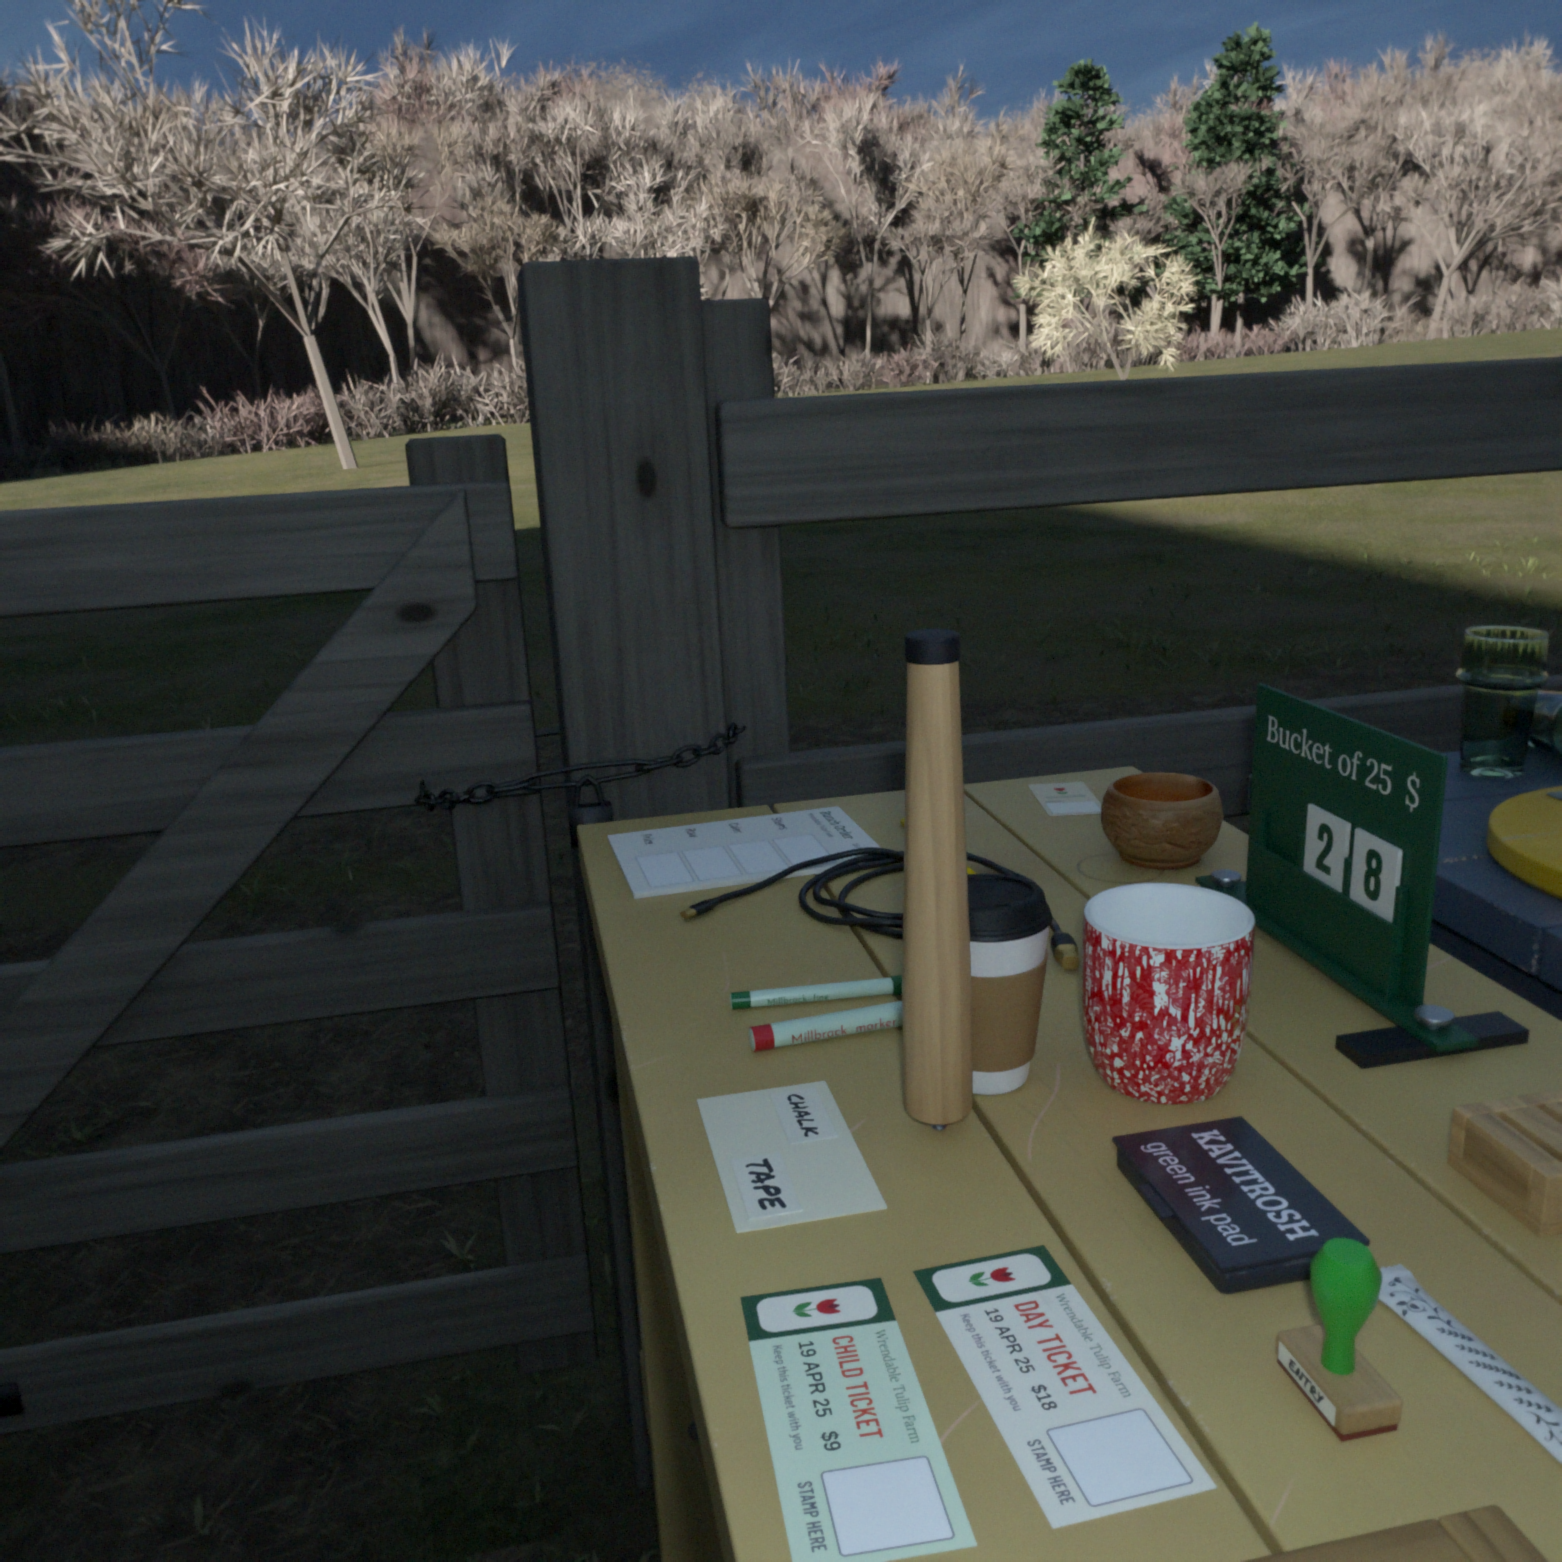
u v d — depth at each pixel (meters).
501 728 1.301
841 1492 0.469
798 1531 0.454
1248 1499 0.461
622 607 1.229
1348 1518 0.450
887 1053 0.765
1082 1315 0.549
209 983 1.313
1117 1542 0.445
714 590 1.243
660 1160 0.672
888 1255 0.592
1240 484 1.307
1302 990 0.815
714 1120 0.703
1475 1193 0.616
